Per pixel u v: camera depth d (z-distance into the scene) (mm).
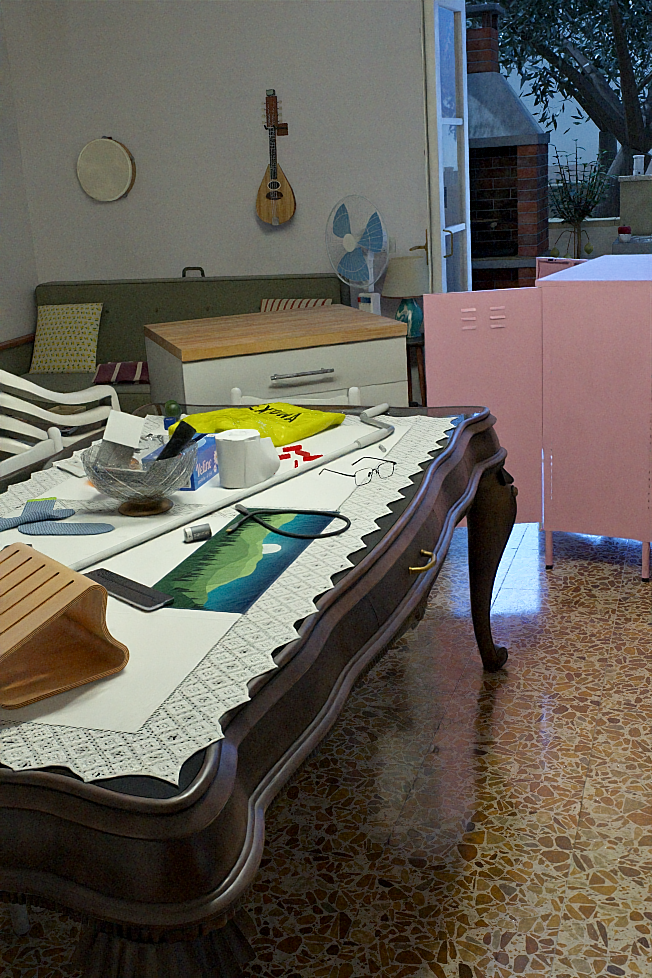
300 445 2684
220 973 1245
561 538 4291
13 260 6088
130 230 6051
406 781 2711
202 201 5872
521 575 3951
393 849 2450
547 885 2298
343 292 5566
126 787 1272
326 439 2764
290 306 5557
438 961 2104
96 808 1262
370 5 5313
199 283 5771
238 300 5726
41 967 2158
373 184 5560
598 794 2604
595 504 3831
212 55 5625
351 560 1934
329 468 2507
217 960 1254
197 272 6000
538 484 3912
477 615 3166
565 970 2060
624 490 3764
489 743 2858
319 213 5691
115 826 1240
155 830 1226
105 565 1987
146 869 1237
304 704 1598
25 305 6211
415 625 2114
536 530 4398
